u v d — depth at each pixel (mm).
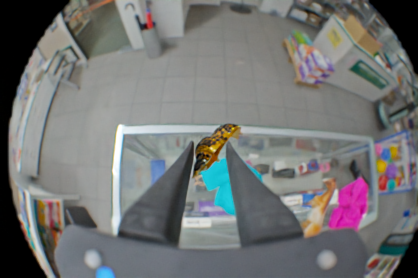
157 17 1397
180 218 78
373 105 2057
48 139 1273
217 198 433
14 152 582
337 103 1850
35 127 1031
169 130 479
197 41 1783
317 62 1361
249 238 56
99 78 1532
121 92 1523
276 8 2043
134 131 466
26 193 447
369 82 1595
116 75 1563
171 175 89
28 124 853
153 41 1382
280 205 67
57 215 831
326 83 1905
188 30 1825
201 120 1549
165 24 1539
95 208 1237
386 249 1196
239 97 1651
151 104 1529
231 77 1698
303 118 1698
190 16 1916
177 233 68
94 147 1364
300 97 1761
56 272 571
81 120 1399
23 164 761
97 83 1515
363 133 1826
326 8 1739
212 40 1812
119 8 945
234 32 1900
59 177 1220
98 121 1425
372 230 1511
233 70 1725
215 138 143
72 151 1313
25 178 912
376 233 1508
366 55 1107
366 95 1969
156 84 1584
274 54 1879
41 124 1168
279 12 2079
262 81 1737
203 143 141
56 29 611
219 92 1638
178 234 70
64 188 1208
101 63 1583
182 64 1673
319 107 1774
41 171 1166
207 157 138
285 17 2231
